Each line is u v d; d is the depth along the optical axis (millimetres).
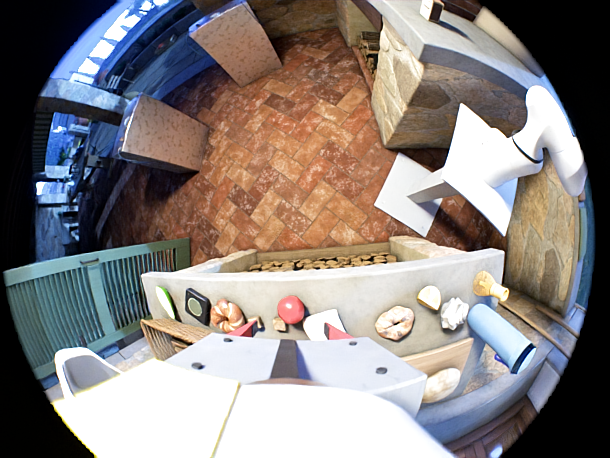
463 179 375
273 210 1362
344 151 1196
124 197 1922
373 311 383
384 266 405
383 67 611
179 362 68
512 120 320
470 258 315
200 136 1370
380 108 940
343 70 1099
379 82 769
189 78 1470
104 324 647
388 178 1133
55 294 301
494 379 269
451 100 439
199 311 483
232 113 1368
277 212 1355
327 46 1084
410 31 206
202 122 1454
